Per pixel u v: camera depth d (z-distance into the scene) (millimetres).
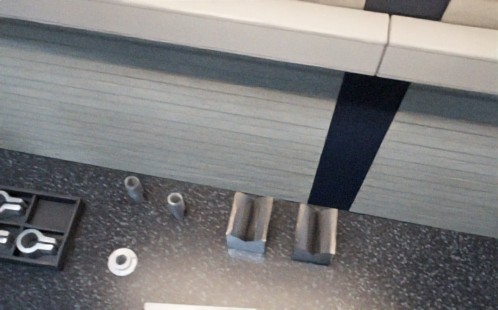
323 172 850
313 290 537
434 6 509
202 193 590
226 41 554
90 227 568
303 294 535
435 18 522
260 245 535
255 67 646
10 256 530
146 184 595
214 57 644
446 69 526
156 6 528
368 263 552
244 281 541
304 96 679
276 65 636
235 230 529
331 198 930
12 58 736
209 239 563
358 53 530
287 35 527
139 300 529
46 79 766
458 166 755
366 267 550
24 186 592
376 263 552
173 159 916
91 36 656
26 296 530
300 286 539
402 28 516
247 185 951
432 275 546
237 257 553
